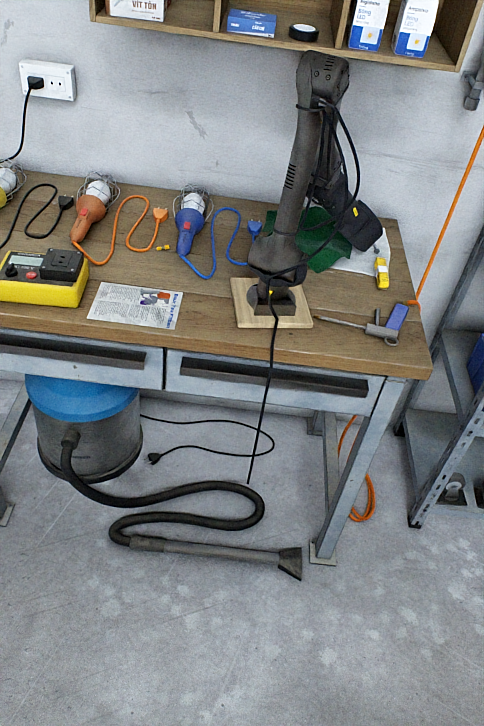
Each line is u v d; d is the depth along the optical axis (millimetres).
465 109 1428
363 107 1441
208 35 1137
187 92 1447
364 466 1478
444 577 1803
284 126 1486
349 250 1470
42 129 1536
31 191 1530
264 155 1541
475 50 1339
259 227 1489
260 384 1256
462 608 1737
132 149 1555
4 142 1567
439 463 1728
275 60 1383
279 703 1502
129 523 1795
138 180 1614
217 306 1271
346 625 1664
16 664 1502
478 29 1311
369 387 1286
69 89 1428
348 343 1228
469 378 1718
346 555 1821
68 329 1197
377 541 1868
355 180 1570
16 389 2163
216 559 1766
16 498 1842
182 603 1660
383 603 1723
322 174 1186
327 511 1720
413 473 1947
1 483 1874
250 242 1468
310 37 1146
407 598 1742
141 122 1505
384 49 1172
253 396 1331
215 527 1821
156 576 1708
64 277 1185
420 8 1098
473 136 1470
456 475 1810
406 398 2113
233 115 1477
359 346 1225
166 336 1191
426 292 1797
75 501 1856
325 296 1339
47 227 1420
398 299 1361
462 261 1715
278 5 1301
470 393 1673
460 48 1128
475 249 1663
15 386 2173
